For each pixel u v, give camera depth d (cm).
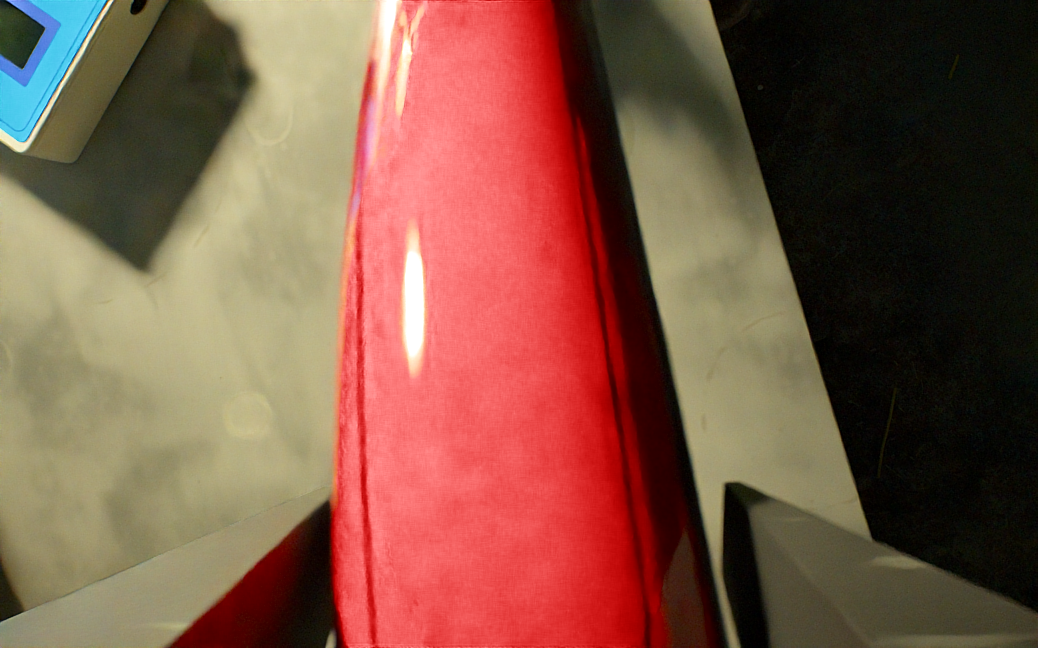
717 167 35.0
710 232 35.1
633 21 35.3
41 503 39.6
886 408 120.9
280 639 9.7
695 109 35.0
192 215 38.2
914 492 120.7
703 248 35.1
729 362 35.1
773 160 122.1
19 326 39.5
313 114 37.3
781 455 34.9
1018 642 7.3
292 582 10.0
